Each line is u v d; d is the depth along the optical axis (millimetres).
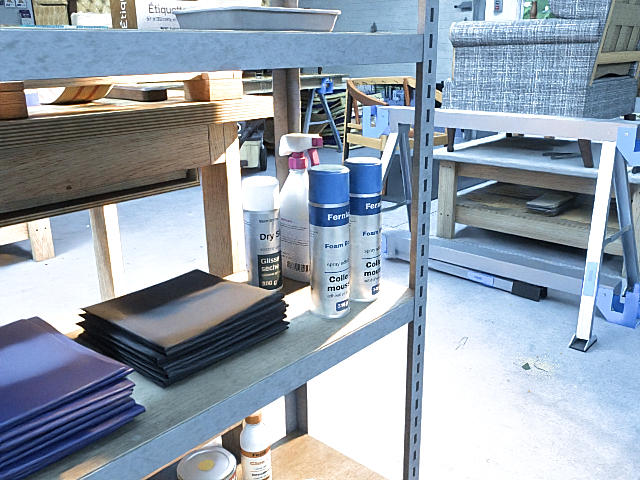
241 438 1190
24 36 491
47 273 2699
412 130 4464
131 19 814
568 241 2722
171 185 1189
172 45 594
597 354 1929
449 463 1434
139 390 769
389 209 2736
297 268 1114
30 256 2927
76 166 991
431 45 926
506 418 1604
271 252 1051
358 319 962
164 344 765
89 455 647
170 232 3282
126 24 824
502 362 1888
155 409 728
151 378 790
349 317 970
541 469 1409
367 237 993
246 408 777
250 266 1063
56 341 755
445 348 1980
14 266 2793
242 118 1157
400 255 2748
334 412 1641
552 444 1497
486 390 1736
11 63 488
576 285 2204
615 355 1921
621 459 1440
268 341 894
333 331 922
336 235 927
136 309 888
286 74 1169
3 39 480
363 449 1488
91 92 1100
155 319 849
